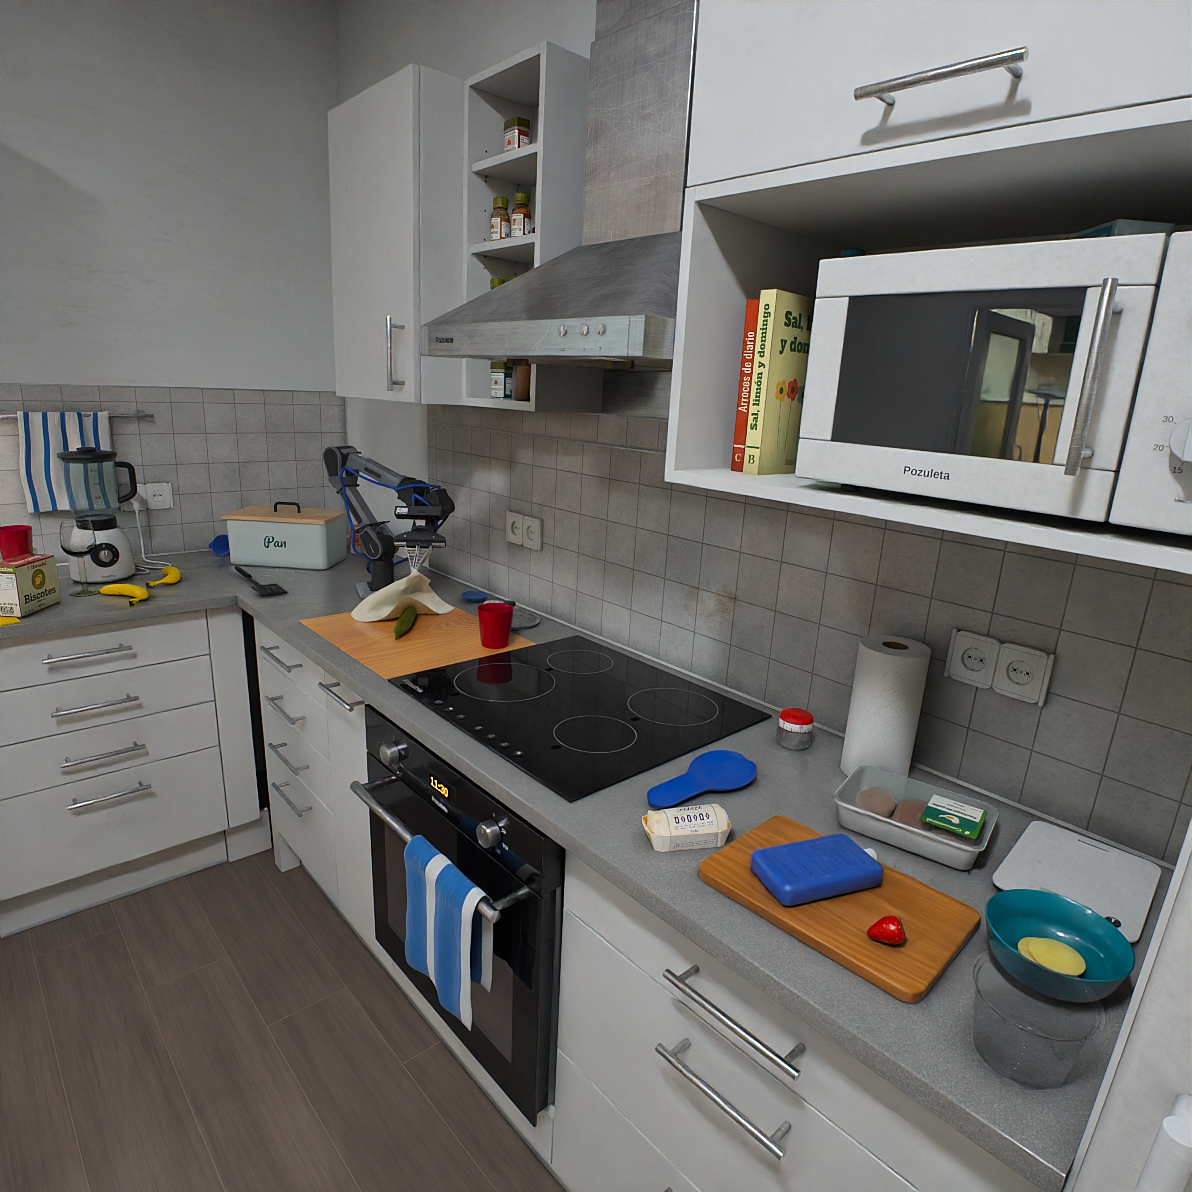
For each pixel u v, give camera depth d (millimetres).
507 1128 1539
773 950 842
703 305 1026
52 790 1905
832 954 828
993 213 926
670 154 1210
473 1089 1624
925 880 980
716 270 1026
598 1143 1189
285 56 2353
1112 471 676
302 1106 1556
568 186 1548
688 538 1610
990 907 847
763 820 1105
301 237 2527
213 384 2455
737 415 1081
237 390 2504
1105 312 623
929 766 1278
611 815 1097
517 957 1209
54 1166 1387
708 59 917
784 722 1330
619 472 1737
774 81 856
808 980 799
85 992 1802
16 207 2000
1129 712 1040
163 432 2383
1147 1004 484
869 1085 777
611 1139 1159
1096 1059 709
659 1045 969
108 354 2235
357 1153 1466
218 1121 1508
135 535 2400
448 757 1278
